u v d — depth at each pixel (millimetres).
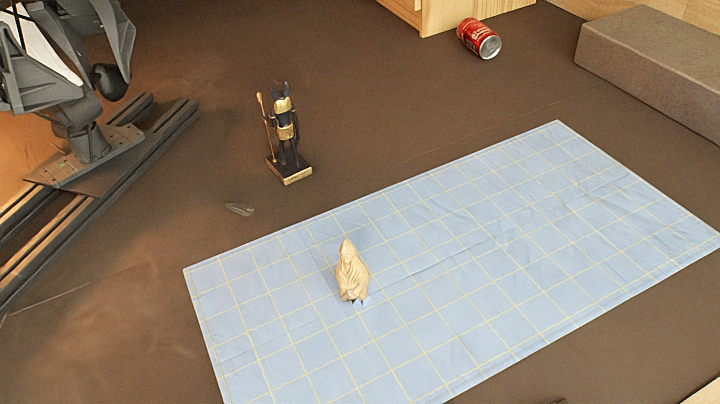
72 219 886
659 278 755
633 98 1094
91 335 757
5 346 753
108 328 764
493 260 802
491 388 654
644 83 1056
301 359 702
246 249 857
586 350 682
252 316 759
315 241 859
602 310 723
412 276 791
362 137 1063
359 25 1450
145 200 970
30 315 792
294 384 676
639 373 653
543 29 1352
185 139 1106
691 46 1042
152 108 1191
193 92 1248
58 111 889
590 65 1170
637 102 1082
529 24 1379
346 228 876
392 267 807
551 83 1160
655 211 852
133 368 712
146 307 787
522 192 909
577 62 1203
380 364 688
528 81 1173
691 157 944
